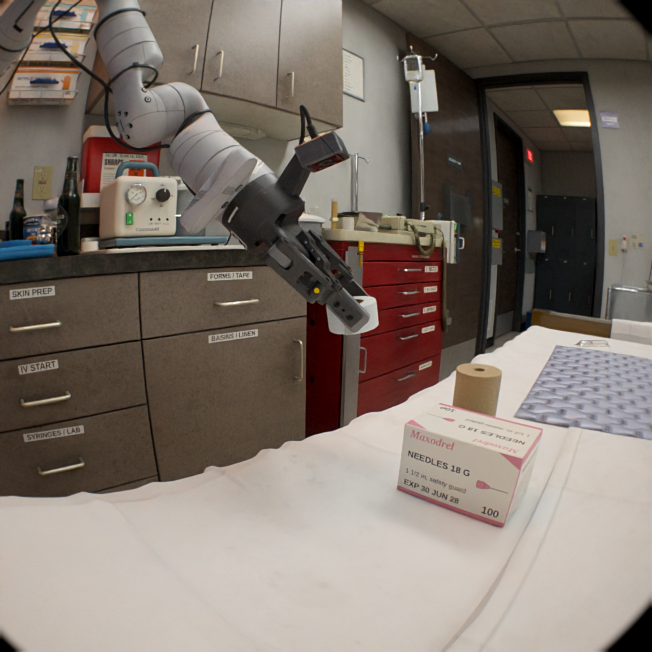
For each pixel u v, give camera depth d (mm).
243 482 366
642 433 404
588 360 791
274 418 1072
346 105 1964
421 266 1589
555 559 228
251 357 992
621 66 1765
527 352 904
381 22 2081
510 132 3865
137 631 143
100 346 725
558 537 255
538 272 4802
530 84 2478
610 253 2214
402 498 359
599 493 302
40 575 153
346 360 1320
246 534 289
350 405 1370
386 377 1514
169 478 860
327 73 1402
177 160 381
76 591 155
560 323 1229
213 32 1032
